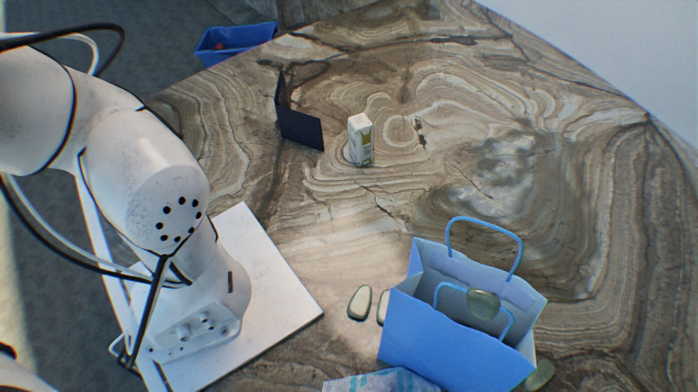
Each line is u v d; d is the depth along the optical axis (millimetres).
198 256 523
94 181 352
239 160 876
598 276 683
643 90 940
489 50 1106
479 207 785
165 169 344
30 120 265
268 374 607
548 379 572
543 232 746
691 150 869
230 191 826
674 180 811
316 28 1190
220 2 3116
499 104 964
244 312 659
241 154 887
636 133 905
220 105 990
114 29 334
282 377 604
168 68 2581
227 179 846
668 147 876
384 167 852
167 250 467
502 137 897
